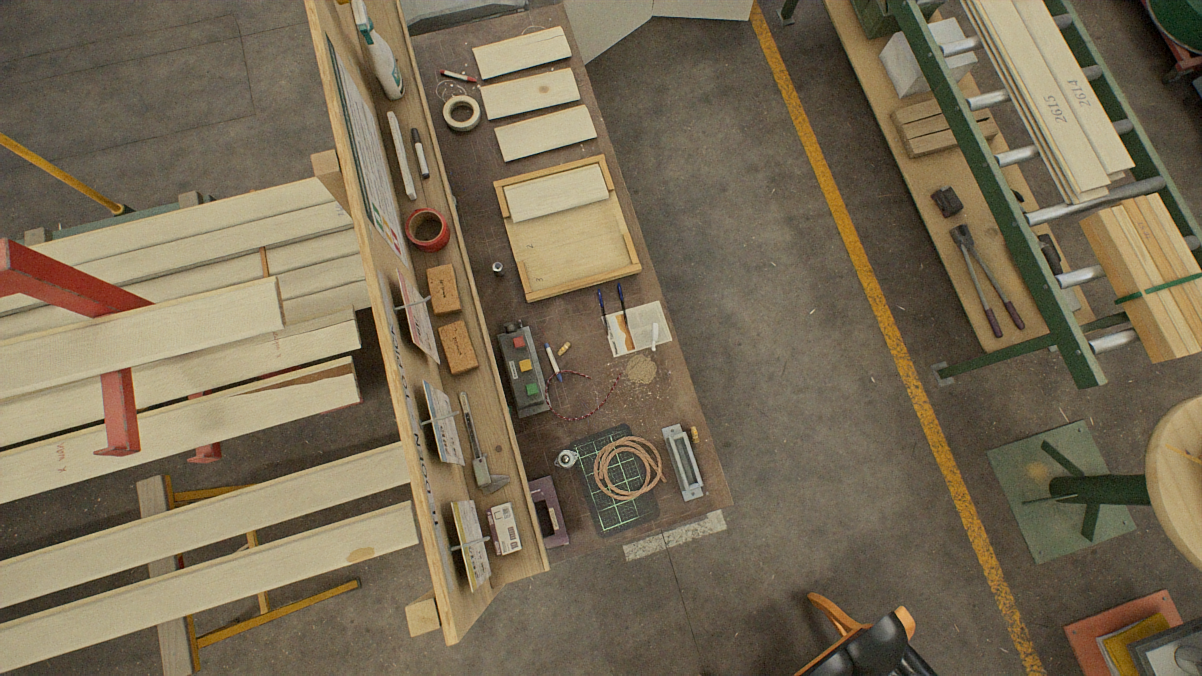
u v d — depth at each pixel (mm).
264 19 3092
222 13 3091
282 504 1788
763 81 3117
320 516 2510
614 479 1716
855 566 2544
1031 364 2795
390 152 1593
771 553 2544
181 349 1283
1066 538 2595
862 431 2687
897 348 2789
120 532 1752
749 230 2906
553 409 1762
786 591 2509
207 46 3040
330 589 2298
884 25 2764
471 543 1055
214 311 1304
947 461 2669
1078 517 2619
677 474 1716
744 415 2684
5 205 2791
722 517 2572
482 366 1462
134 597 1711
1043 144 2130
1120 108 2234
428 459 1095
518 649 2416
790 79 3126
